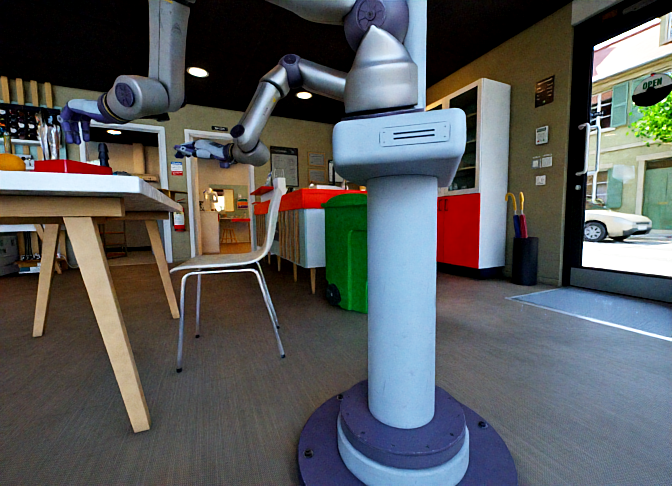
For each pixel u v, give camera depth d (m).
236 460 0.775
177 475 0.731
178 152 0.969
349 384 1.128
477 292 2.514
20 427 0.911
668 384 1.102
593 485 0.690
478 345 1.461
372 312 0.716
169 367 1.277
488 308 2.062
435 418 0.724
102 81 3.825
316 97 4.401
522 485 0.693
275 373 1.216
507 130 3.050
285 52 3.218
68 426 0.913
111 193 0.728
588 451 0.791
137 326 1.788
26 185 0.631
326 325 1.766
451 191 3.269
